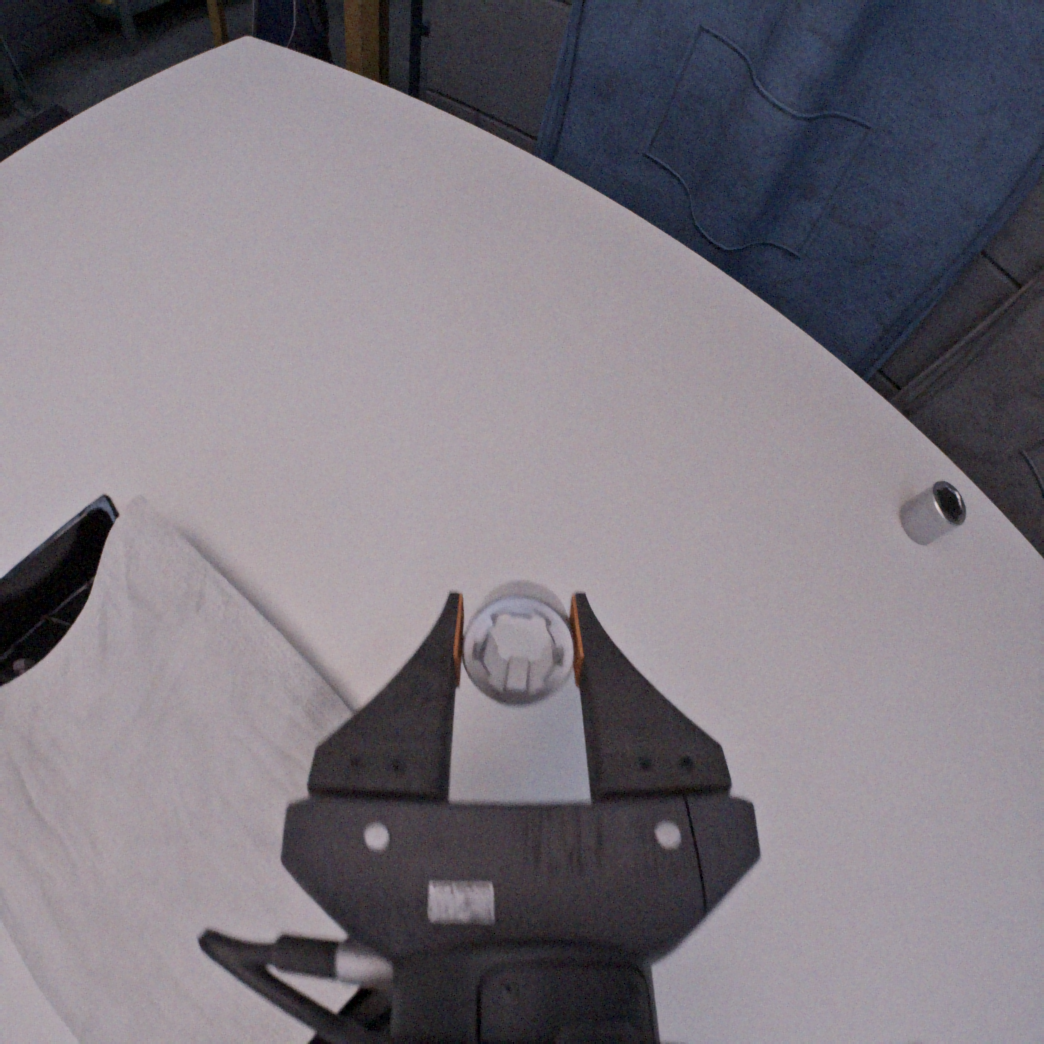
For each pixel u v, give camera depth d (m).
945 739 0.314
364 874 0.105
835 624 0.335
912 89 0.349
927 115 0.357
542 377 0.374
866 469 0.389
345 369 0.356
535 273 0.414
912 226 0.444
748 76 0.410
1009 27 0.249
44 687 0.241
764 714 0.307
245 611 0.251
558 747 0.286
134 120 0.457
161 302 0.360
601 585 0.323
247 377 0.344
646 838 0.112
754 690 0.311
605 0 0.459
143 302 0.358
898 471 0.395
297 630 0.289
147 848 0.204
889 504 0.381
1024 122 0.297
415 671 0.161
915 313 0.502
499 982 0.082
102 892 0.188
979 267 0.435
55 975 0.159
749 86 0.406
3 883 0.174
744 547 0.347
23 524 0.283
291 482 0.321
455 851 0.110
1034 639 0.357
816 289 0.574
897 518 0.377
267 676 0.241
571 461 0.352
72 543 0.256
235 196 0.414
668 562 0.335
